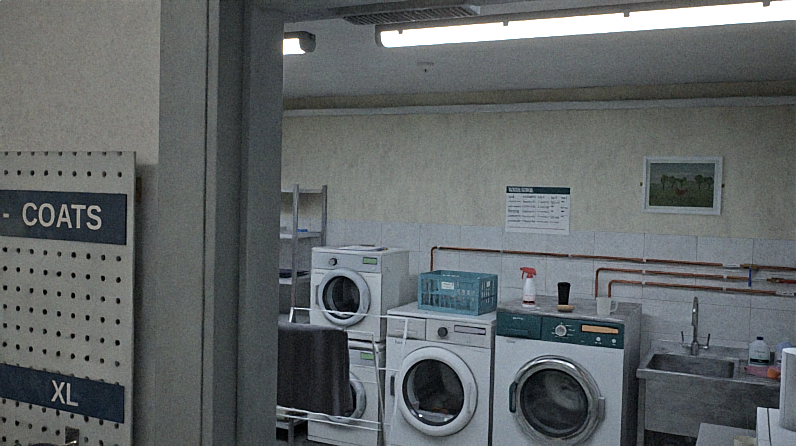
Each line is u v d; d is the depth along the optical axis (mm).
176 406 859
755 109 4213
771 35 3029
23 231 939
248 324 875
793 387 2079
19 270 982
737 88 4251
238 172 866
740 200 4257
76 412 904
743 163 4246
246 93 863
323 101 5456
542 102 4696
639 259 4468
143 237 885
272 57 918
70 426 912
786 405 2097
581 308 4179
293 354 3113
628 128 4518
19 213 941
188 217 846
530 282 4166
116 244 872
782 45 3218
